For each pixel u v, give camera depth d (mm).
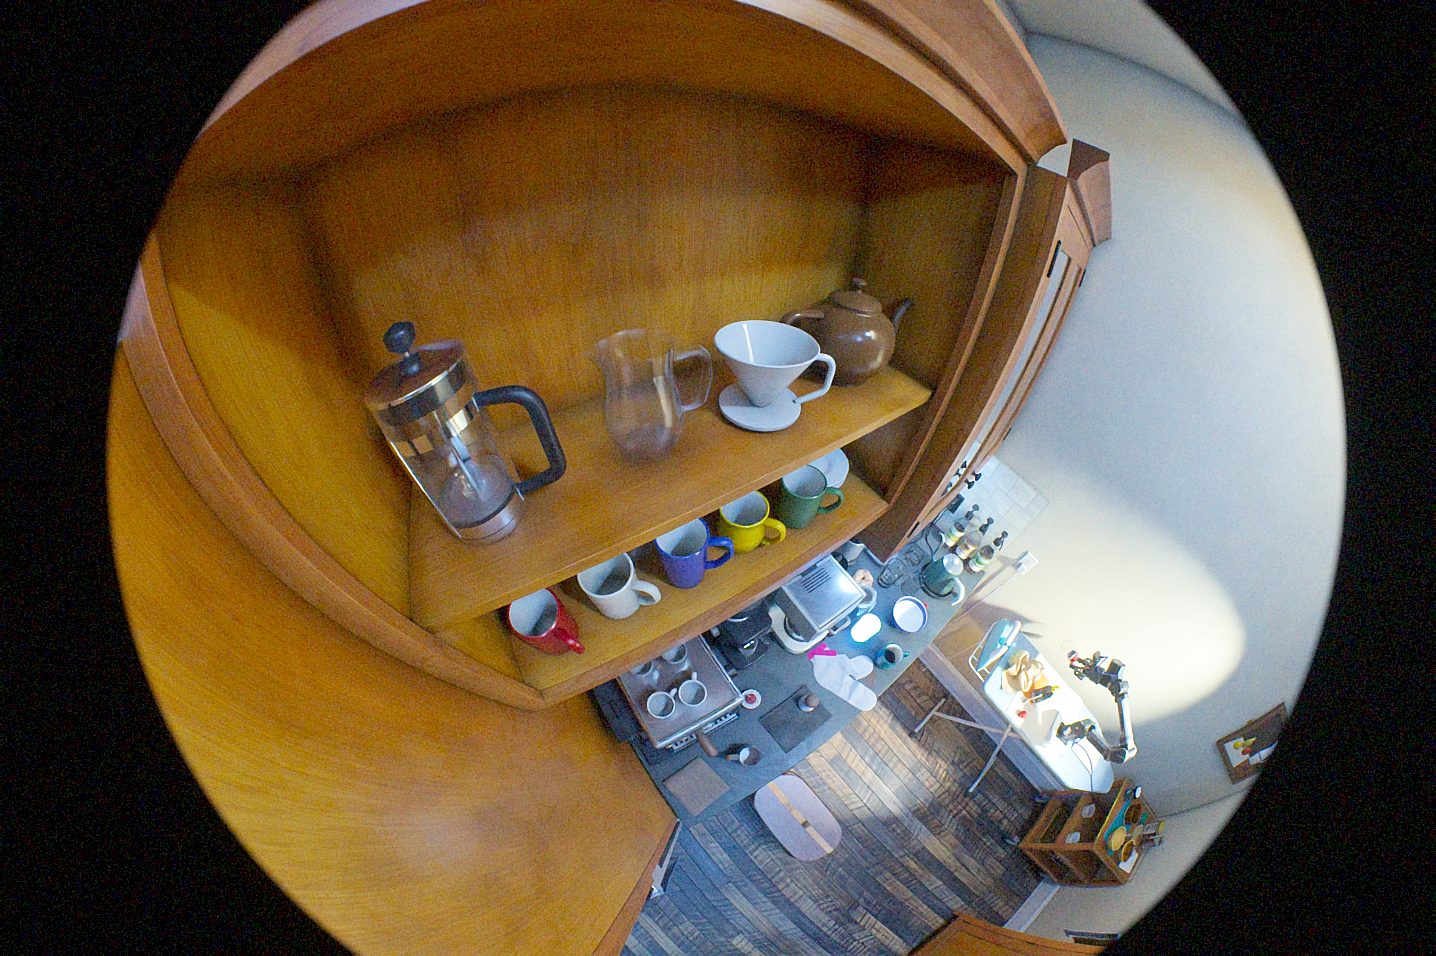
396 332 165
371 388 168
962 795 1126
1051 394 864
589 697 777
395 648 176
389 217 176
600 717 751
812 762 1428
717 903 790
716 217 381
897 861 896
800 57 140
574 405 443
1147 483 588
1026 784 1035
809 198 424
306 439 138
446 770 151
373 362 245
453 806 125
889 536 769
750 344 428
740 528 536
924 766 1325
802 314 421
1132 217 363
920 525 808
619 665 448
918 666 1804
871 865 909
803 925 649
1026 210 279
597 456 377
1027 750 1110
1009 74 100
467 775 171
